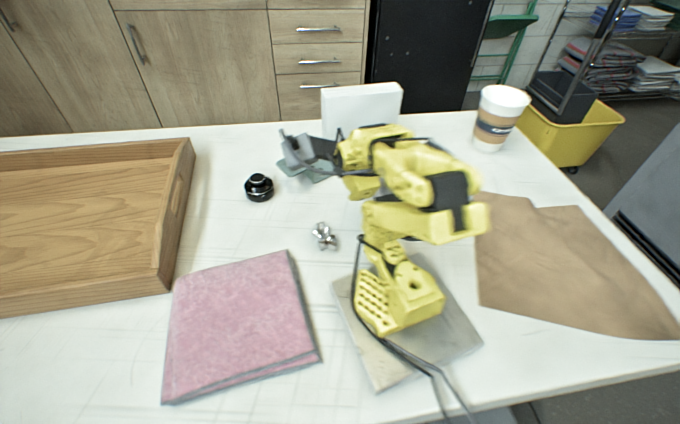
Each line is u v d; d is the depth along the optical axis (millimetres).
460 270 471
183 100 1629
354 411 341
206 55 1500
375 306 389
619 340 406
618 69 2126
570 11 2227
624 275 474
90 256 454
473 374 371
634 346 401
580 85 1541
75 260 448
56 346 376
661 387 1062
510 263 482
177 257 469
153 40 1421
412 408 345
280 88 1670
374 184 418
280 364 360
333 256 480
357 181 415
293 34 1500
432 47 1616
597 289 446
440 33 1574
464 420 599
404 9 1471
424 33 1561
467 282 457
